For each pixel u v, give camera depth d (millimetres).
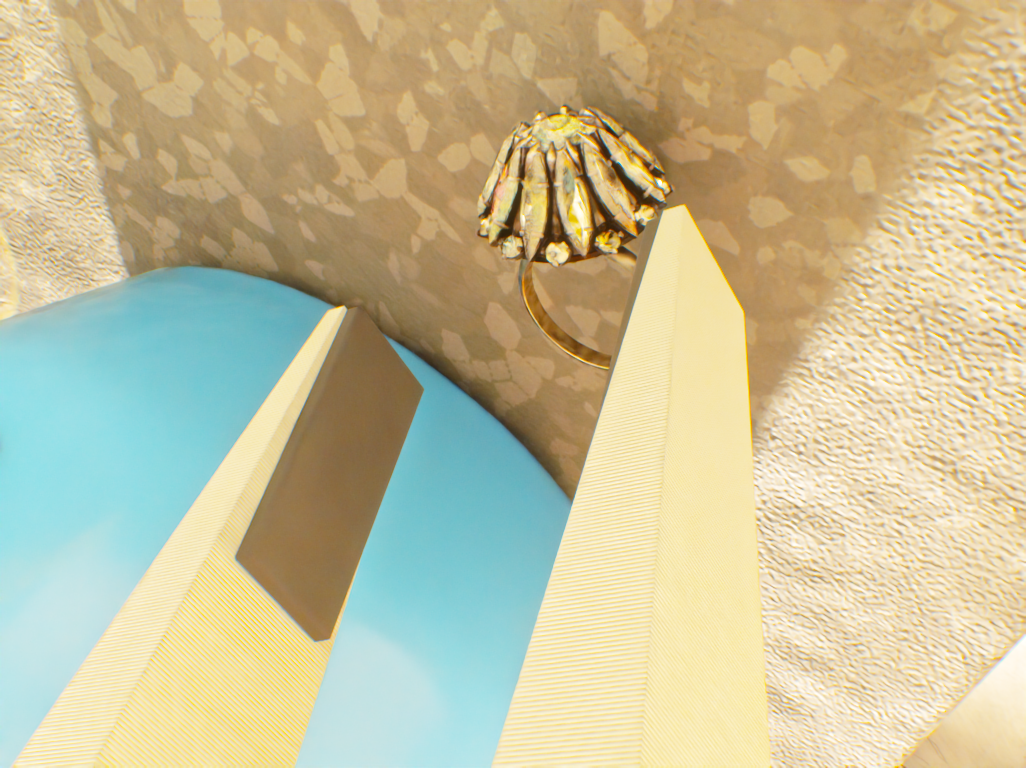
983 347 147
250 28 173
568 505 196
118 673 109
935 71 129
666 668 84
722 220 154
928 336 149
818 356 159
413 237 183
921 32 127
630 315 114
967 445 157
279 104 179
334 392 132
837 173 142
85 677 111
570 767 79
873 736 202
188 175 200
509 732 83
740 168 148
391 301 194
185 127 193
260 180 192
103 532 157
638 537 91
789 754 217
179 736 109
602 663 84
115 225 218
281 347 184
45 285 242
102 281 232
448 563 172
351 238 190
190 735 110
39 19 194
